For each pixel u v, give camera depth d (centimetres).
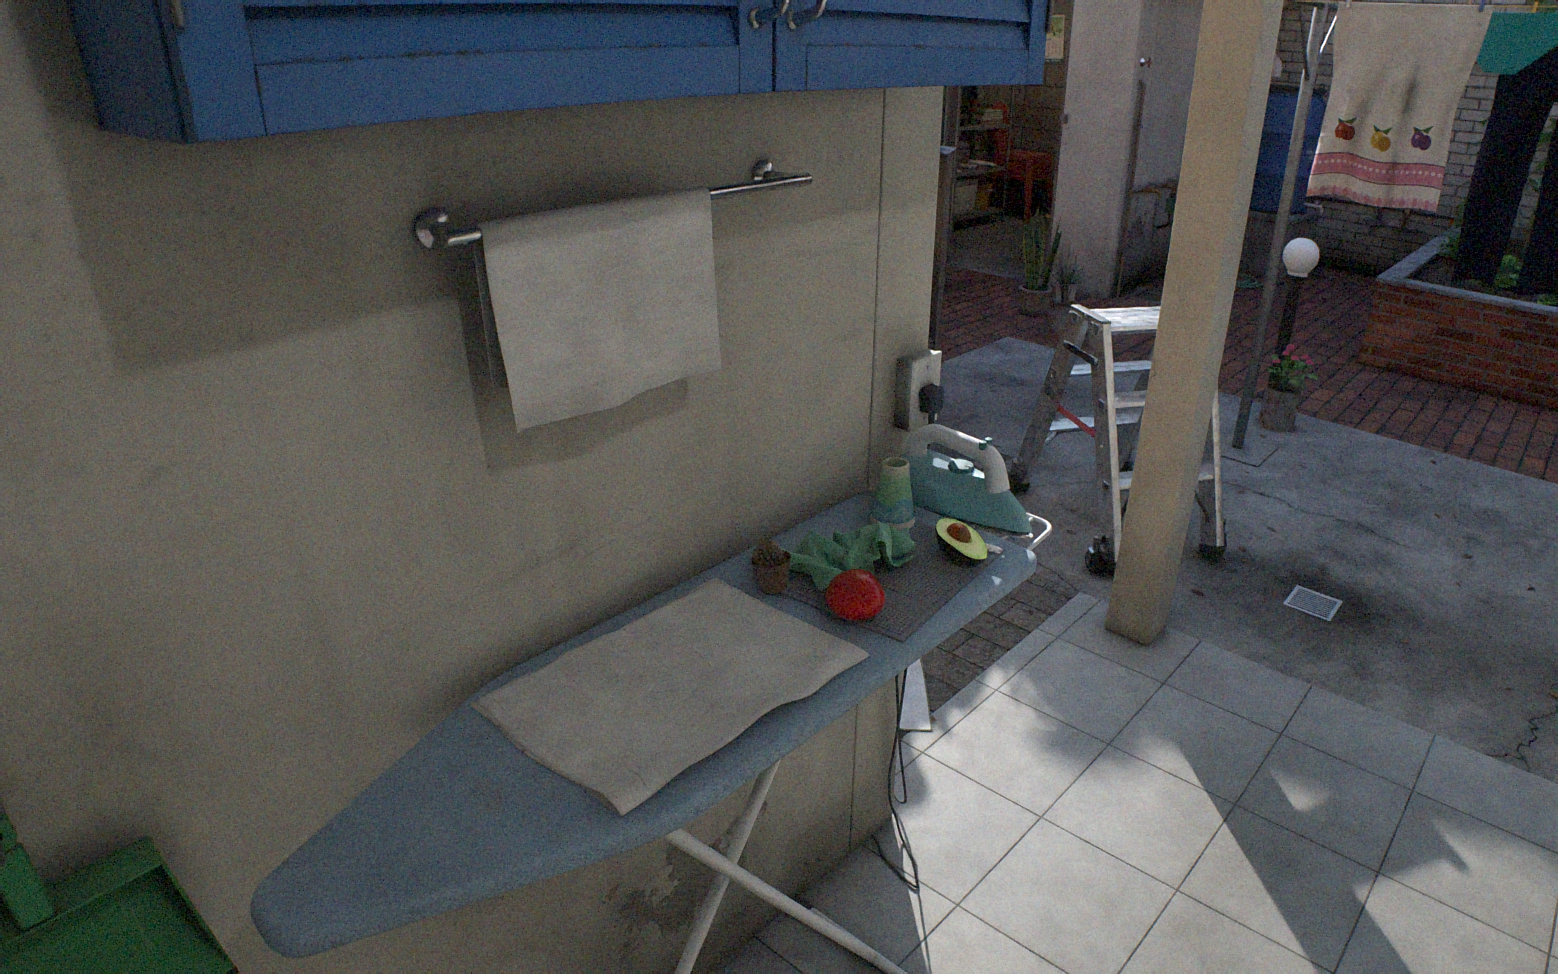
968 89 829.4
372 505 94.6
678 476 126.9
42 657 74.5
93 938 81.3
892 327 152.3
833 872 195.9
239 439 82.2
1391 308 493.1
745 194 110.9
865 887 192.3
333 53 56.9
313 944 77.9
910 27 98.1
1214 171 213.9
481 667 111.7
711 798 96.0
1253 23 196.8
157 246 72.2
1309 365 407.1
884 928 183.0
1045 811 211.9
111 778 81.7
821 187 129.8
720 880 137.8
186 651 84.0
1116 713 243.0
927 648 121.1
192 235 74.0
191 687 85.3
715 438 130.0
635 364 104.7
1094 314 297.6
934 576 133.3
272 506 86.5
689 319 108.7
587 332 98.7
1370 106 290.4
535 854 87.2
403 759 98.1
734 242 121.1
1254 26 196.9
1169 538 254.0
